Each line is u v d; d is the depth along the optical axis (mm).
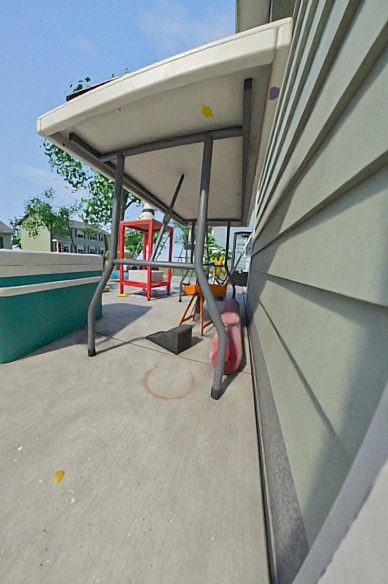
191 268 432
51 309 626
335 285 154
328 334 166
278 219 481
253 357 628
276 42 197
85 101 312
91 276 837
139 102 322
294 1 411
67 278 688
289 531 155
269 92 259
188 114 347
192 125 379
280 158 504
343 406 121
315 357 179
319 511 122
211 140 386
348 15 153
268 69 242
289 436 204
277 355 339
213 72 235
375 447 78
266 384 370
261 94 286
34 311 557
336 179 166
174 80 252
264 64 217
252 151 456
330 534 94
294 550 139
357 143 136
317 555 100
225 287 1704
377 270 106
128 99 289
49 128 362
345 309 149
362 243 127
